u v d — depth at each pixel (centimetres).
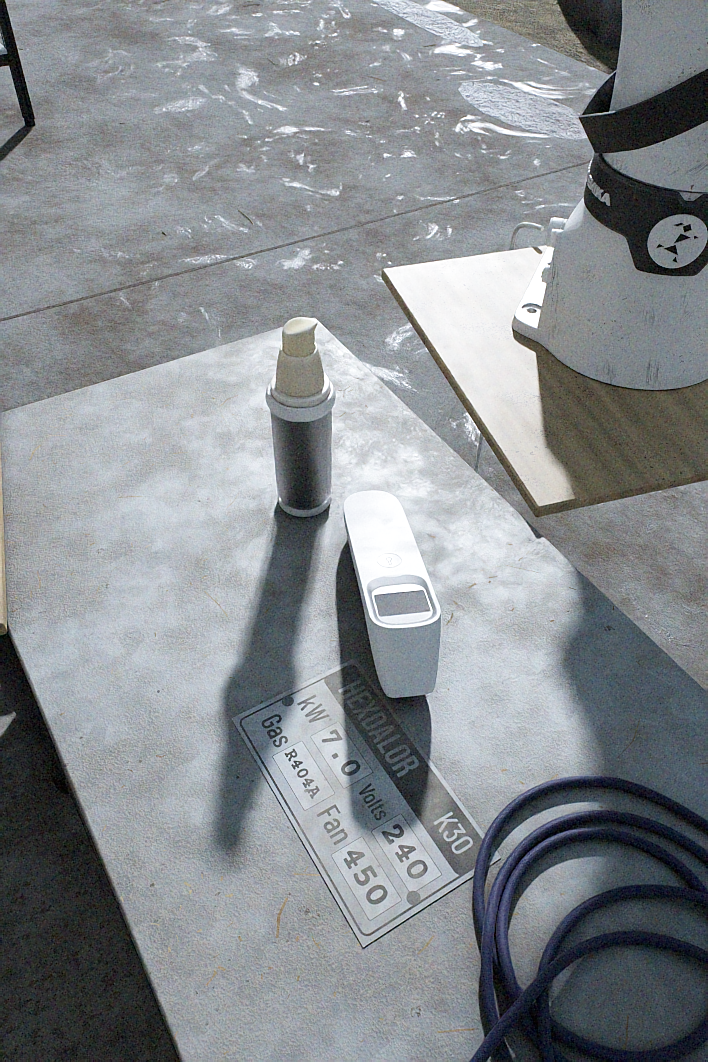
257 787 41.5
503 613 49.4
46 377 188.0
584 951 36.0
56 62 326.6
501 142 283.3
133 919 37.2
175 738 43.3
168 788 41.4
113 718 44.1
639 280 58.8
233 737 43.4
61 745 42.9
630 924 37.4
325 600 49.8
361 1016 34.7
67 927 94.3
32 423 60.6
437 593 50.3
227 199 250.5
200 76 320.3
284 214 244.7
